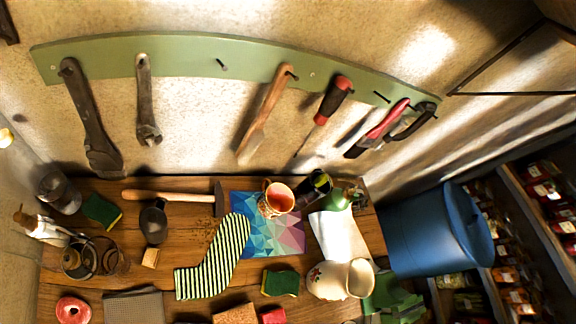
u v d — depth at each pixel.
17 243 0.416
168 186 0.606
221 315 0.424
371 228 0.546
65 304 0.425
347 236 0.535
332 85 0.265
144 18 0.230
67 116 0.396
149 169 0.613
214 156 0.555
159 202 0.481
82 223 0.548
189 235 0.542
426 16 0.149
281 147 0.511
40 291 0.455
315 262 0.503
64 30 0.231
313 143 0.488
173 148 0.519
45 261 0.493
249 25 0.235
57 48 0.227
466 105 0.263
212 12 0.222
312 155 0.542
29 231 0.387
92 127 0.351
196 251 0.523
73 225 0.544
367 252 0.506
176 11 0.222
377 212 0.971
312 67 0.252
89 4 0.204
